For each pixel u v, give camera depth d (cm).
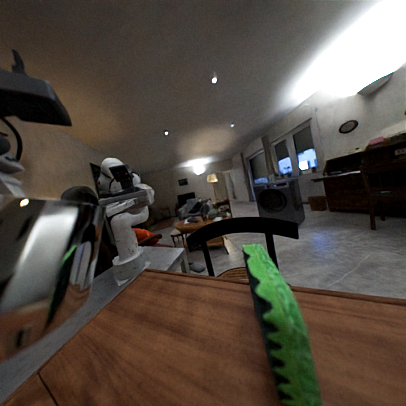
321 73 177.9
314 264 97.4
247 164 476.0
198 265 122.8
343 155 198.2
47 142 154.0
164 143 286.8
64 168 169.6
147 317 17.8
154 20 91.0
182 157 414.9
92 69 112.7
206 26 100.5
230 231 60.1
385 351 10.1
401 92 139.3
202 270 118.7
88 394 11.4
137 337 15.4
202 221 161.6
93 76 118.5
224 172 715.4
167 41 104.6
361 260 91.3
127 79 128.0
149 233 105.0
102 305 31.6
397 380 8.7
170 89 150.5
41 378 13.4
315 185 238.5
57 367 14.0
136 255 44.4
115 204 23.1
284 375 7.9
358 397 8.4
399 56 136.0
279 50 132.4
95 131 195.6
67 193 58.5
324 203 209.1
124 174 26.4
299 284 82.9
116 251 73.4
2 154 11.1
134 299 21.9
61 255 6.3
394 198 112.9
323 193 234.7
